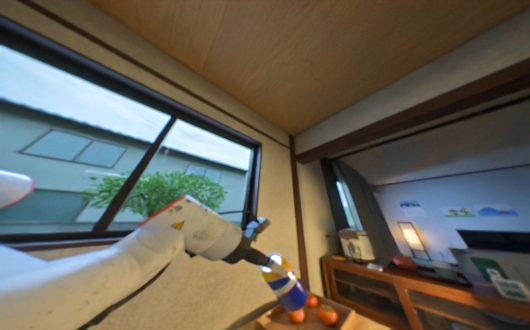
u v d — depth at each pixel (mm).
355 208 1740
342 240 1035
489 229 2360
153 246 161
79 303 97
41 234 342
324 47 744
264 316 520
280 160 1171
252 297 580
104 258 130
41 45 468
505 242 2115
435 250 2694
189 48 755
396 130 874
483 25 653
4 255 97
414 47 739
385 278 713
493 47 635
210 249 192
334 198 1663
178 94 725
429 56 778
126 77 575
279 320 531
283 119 1284
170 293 421
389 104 892
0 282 77
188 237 181
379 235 2027
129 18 644
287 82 936
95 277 111
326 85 954
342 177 2145
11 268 90
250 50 761
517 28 602
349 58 793
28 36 445
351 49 751
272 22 651
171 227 172
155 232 167
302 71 865
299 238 933
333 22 649
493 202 2429
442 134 1560
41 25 460
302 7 604
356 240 954
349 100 1071
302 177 1327
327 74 881
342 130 1091
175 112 726
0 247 105
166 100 682
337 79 912
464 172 2763
